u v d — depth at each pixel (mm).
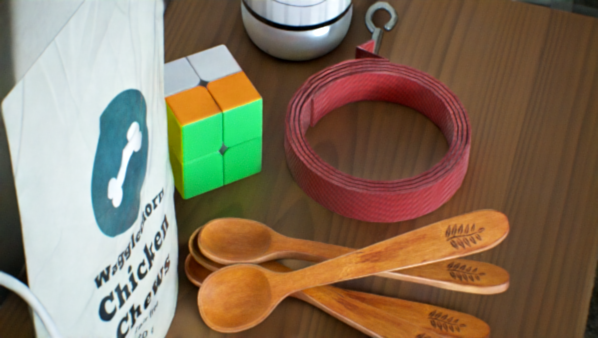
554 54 915
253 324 745
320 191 808
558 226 809
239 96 798
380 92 873
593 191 830
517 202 821
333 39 891
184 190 809
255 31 890
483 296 771
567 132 864
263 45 893
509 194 826
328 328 752
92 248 644
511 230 806
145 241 693
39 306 522
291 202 816
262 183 826
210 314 750
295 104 842
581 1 2255
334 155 844
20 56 789
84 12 603
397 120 867
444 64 905
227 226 773
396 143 853
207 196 817
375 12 932
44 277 630
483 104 879
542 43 922
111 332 679
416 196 798
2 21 758
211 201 814
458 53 913
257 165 826
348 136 856
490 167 841
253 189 822
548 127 867
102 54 627
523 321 760
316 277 742
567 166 843
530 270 785
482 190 827
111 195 647
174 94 798
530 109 877
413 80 861
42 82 581
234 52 906
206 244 762
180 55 903
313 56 893
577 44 923
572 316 763
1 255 816
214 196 817
